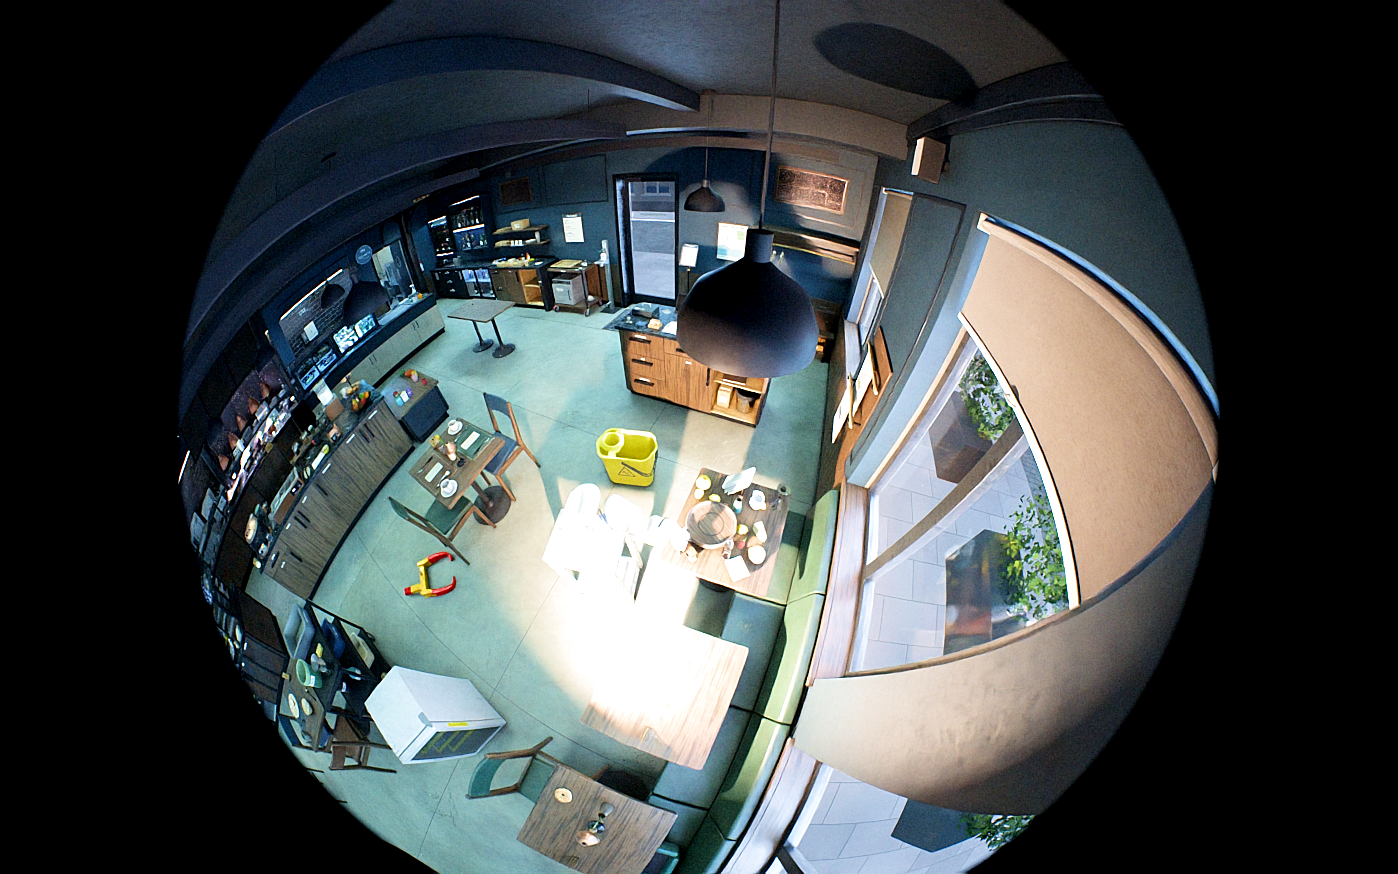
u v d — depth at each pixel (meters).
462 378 3.906
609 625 1.963
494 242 4.986
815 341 0.635
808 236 3.232
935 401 1.213
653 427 3.348
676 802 0.842
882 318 1.898
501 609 1.923
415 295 4.420
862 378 1.987
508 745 1.159
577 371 4.006
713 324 0.592
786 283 0.594
